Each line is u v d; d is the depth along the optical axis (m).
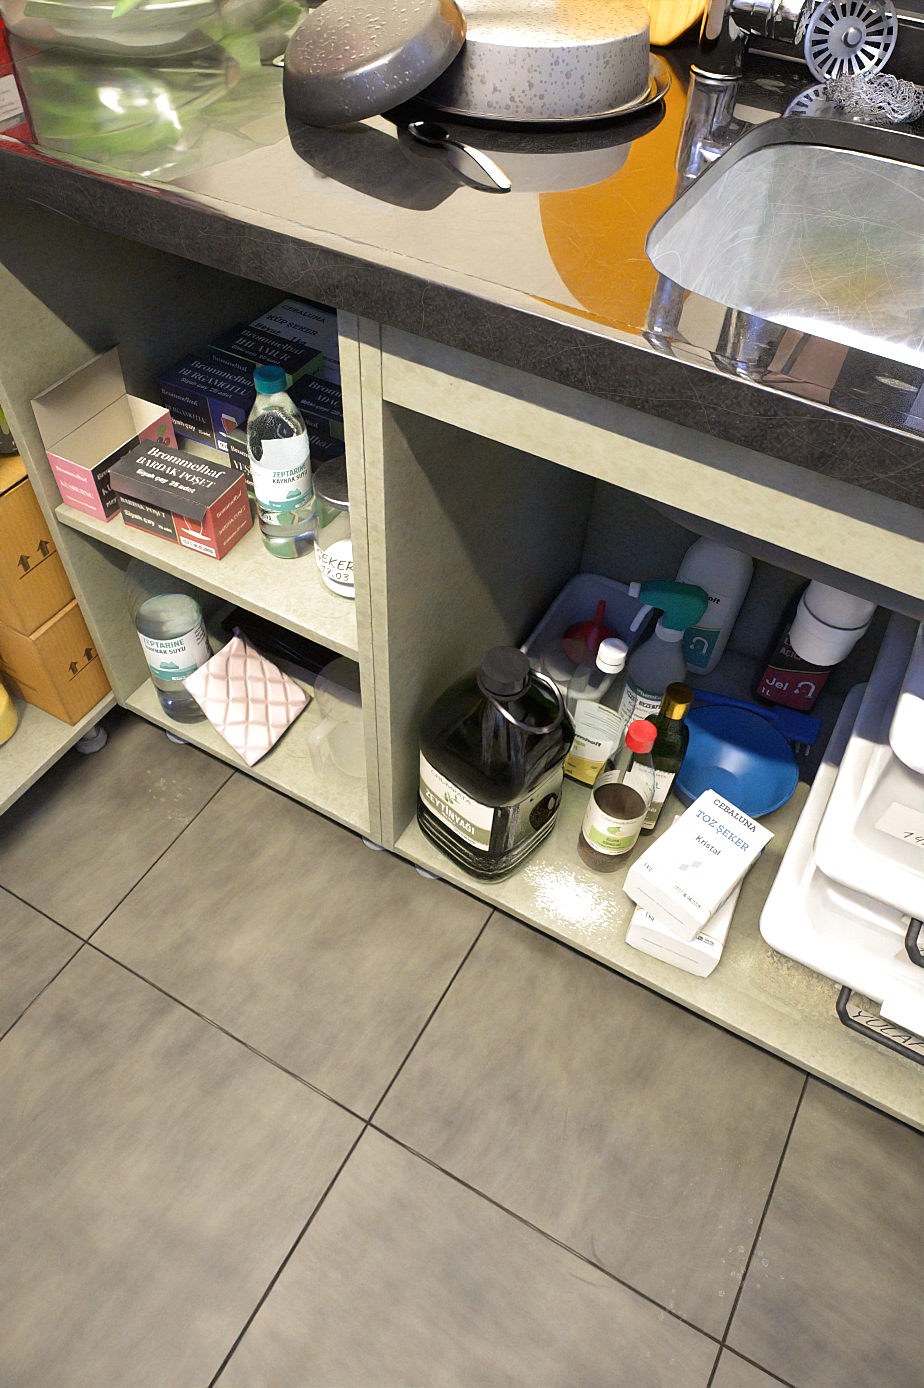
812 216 0.841
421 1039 1.158
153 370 1.108
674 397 0.537
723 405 0.525
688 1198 1.053
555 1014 1.185
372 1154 1.071
